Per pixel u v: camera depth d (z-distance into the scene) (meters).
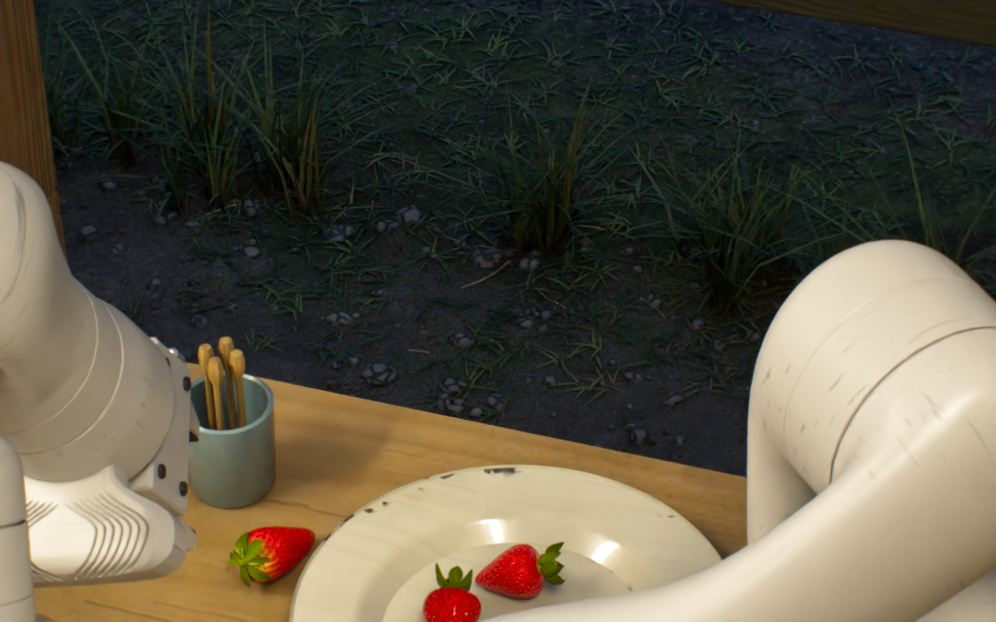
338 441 1.416
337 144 3.211
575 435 2.797
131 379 1.066
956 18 2.810
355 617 1.294
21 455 1.059
